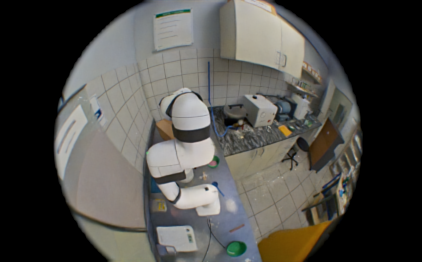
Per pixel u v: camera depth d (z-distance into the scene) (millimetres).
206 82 890
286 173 1474
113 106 337
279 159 1423
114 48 179
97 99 201
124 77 400
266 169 1582
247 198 1286
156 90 808
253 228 953
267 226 926
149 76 682
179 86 854
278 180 1411
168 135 691
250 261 229
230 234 394
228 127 877
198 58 690
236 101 1131
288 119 1067
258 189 1361
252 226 978
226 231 410
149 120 896
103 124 263
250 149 811
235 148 807
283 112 970
